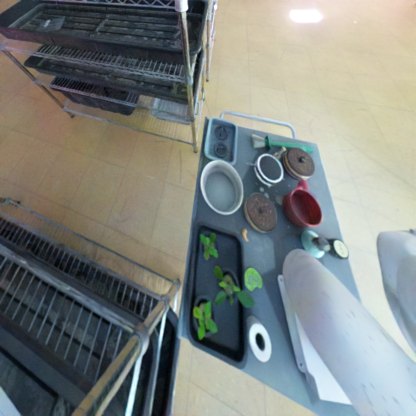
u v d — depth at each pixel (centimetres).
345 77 175.5
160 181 133.2
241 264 52.4
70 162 149.0
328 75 179.1
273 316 47.6
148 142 153.3
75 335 60.3
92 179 138.8
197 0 100.8
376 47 196.5
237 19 257.3
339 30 220.3
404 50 189.8
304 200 60.9
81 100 155.2
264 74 188.0
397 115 146.8
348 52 195.9
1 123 181.6
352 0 258.9
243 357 42.6
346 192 117.9
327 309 23.1
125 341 58.6
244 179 68.5
